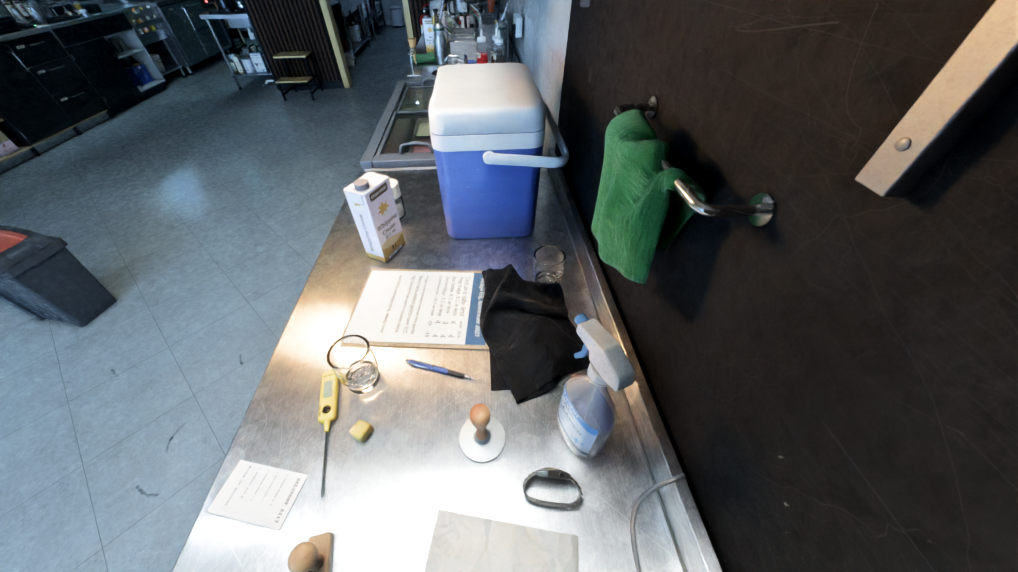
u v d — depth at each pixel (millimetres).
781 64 307
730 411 395
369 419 599
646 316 591
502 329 711
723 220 391
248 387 1626
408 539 479
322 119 4015
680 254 479
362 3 6461
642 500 487
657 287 548
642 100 567
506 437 574
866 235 246
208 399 1587
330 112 4172
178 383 1646
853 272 256
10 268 1581
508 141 755
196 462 1396
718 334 409
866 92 241
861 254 250
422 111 1603
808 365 295
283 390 640
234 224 2560
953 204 200
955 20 195
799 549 313
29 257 1634
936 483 214
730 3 364
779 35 308
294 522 495
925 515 220
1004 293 182
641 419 561
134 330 1875
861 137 246
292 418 603
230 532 488
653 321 567
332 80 4749
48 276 1717
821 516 290
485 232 934
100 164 3286
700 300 440
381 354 692
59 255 1743
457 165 790
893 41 224
